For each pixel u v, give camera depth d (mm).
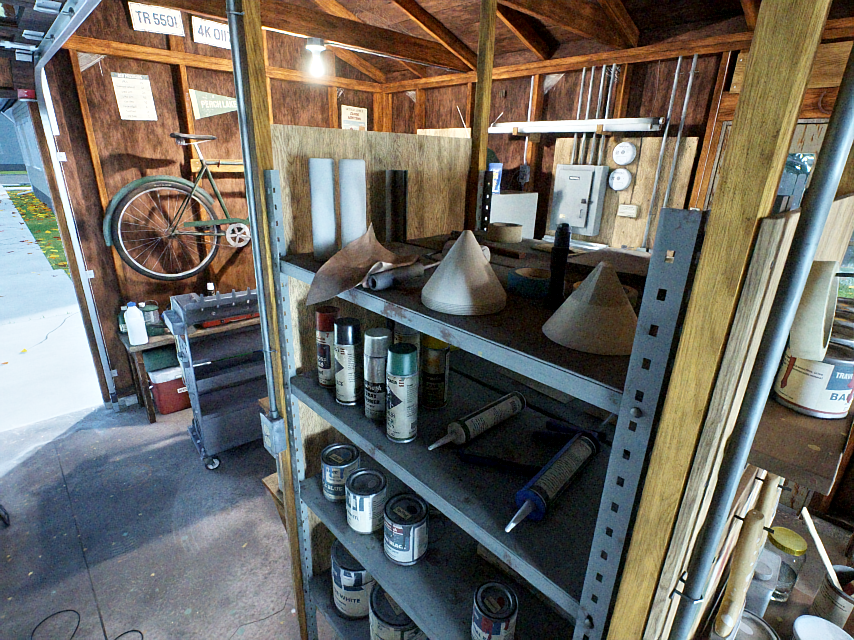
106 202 2988
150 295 3400
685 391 437
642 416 484
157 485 2595
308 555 1437
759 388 407
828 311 481
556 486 766
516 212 3058
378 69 4159
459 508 771
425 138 1360
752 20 2155
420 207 1422
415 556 1066
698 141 2517
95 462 2768
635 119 2535
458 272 727
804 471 434
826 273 426
